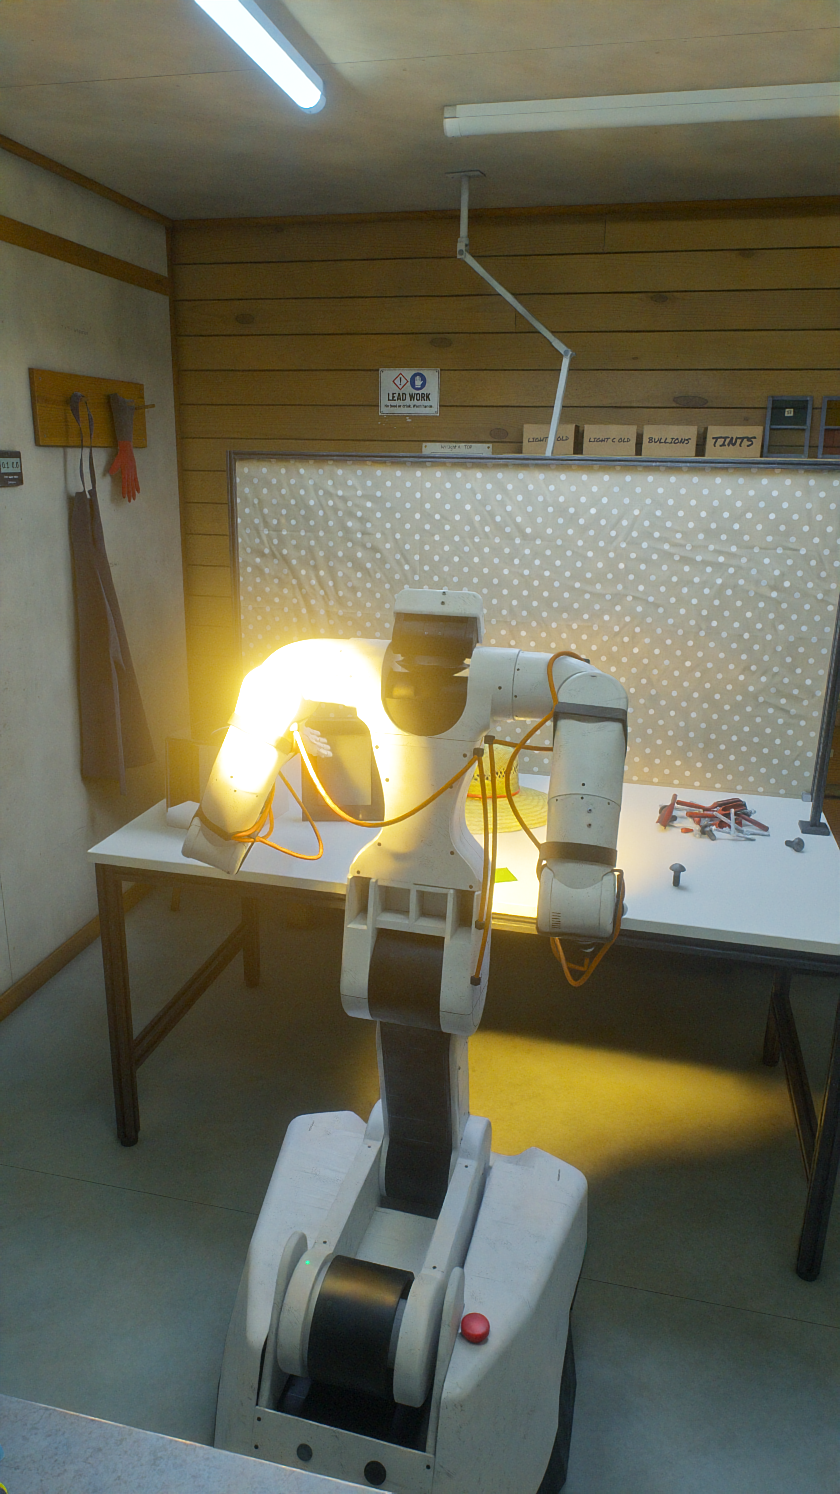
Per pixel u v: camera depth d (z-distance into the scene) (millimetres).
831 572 2291
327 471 2515
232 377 3450
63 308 2795
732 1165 2253
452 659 1377
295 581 2619
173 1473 655
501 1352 1357
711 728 2459
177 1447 672
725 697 2430
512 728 2586
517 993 2958
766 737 2433
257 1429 1341
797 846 2112
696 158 2543
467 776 1397
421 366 3294
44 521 2790
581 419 3225
